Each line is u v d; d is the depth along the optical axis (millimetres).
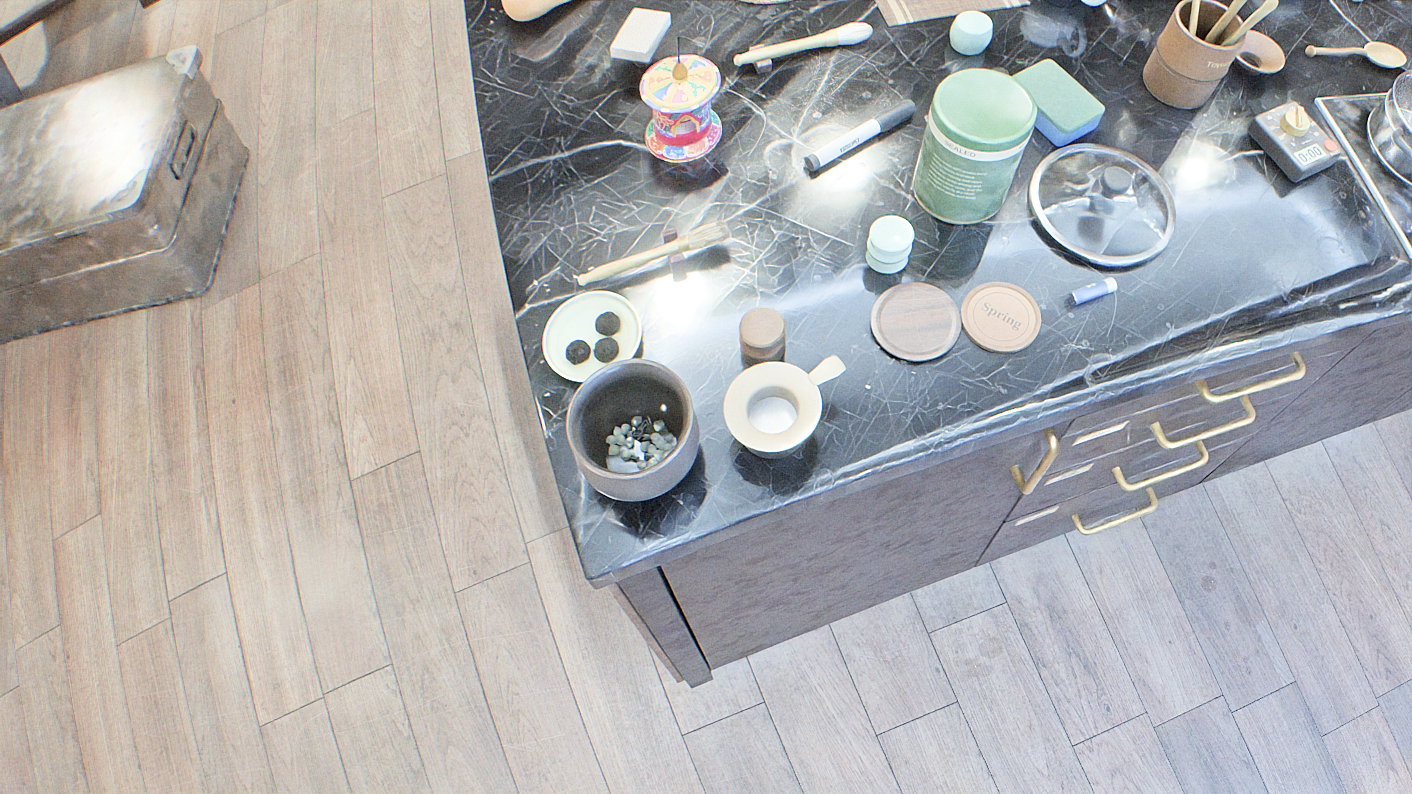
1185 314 986
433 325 1491
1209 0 971
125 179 997
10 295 993
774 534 974
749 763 1529
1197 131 1056
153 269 1179
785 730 1561
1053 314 937
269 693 1258
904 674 1647
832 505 974
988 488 1189
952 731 1651
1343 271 1071
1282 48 1143
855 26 923
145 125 1022
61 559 1117
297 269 1406
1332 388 1485
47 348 1149
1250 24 936
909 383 874
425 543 1416
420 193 1523
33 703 1043
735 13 907
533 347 766
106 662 1131
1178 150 1039
